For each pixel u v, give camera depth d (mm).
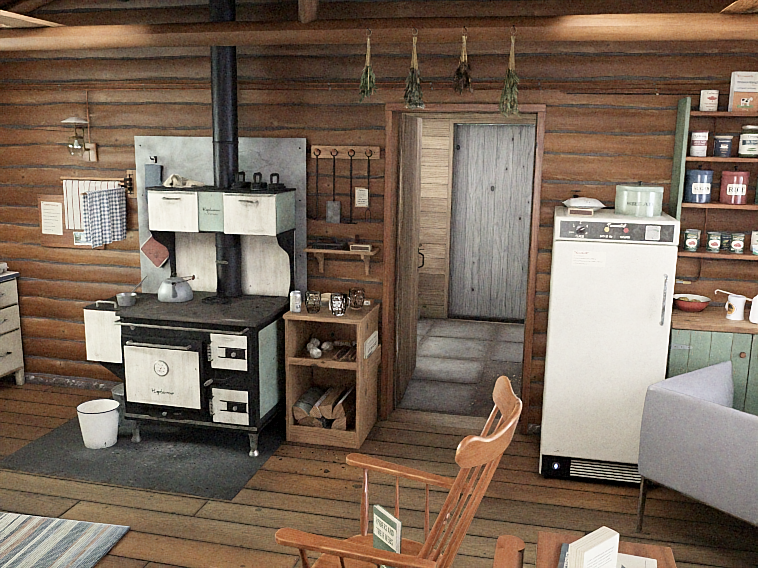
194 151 4600
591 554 1371
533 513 3534
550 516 3507
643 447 3266
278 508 3541
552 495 3714
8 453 4090
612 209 4007
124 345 4098
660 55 3929
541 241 4251
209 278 4652
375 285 4538
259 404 4070
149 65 4594
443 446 4299
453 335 6751
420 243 7277
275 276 4547
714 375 3438
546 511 3554
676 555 3181
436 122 7014
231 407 4020
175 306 4246
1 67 4835
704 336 3695
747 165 3927
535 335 4374
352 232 4501
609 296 3570
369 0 4222
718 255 3783
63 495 3627
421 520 3453
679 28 2838
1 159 4969
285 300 4450
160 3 4506
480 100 4183
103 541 3196
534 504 3620
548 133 4136
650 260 3494
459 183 7194
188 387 4050
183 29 3298
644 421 3250
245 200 4136
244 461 4046
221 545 3208
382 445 4297
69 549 3136
